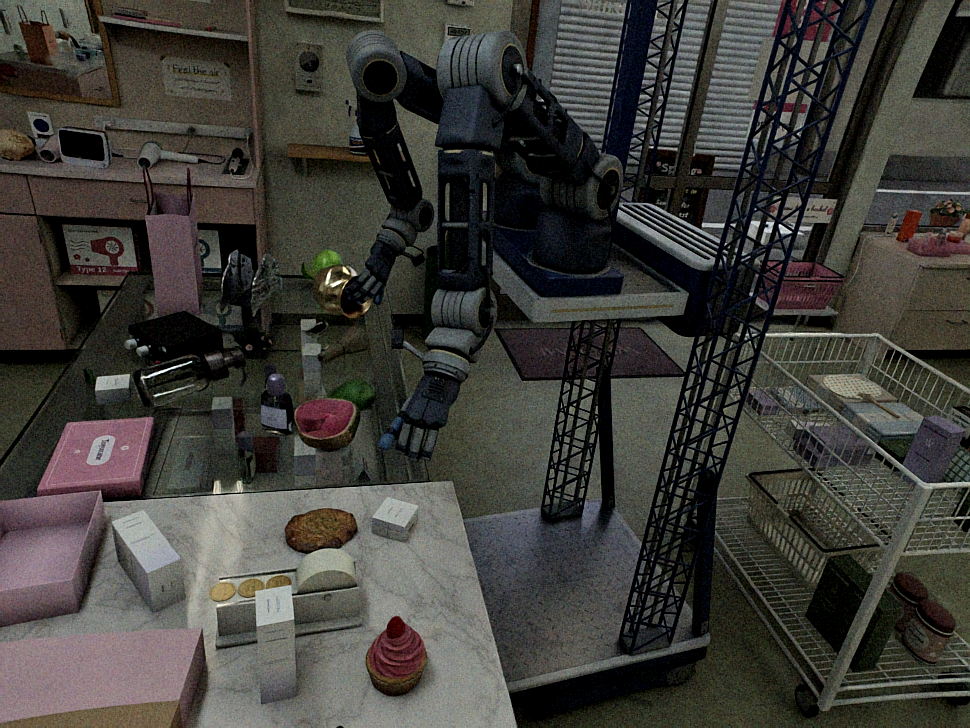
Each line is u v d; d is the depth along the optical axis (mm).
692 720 1825
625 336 3955
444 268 966
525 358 3571
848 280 4270
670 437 1514
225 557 908
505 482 2629
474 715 745
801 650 1858
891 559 1552
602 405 2027
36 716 657
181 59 2971
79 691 677
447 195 3508
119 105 2991
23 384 2893
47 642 720
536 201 1474
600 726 1780
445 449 2780
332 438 1097
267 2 2958
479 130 902
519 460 2766
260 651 697
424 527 995
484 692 771
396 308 3734
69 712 659
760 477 2260
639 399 3320
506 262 1413
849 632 1678
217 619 779
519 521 2159
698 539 1635
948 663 2106
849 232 4154
